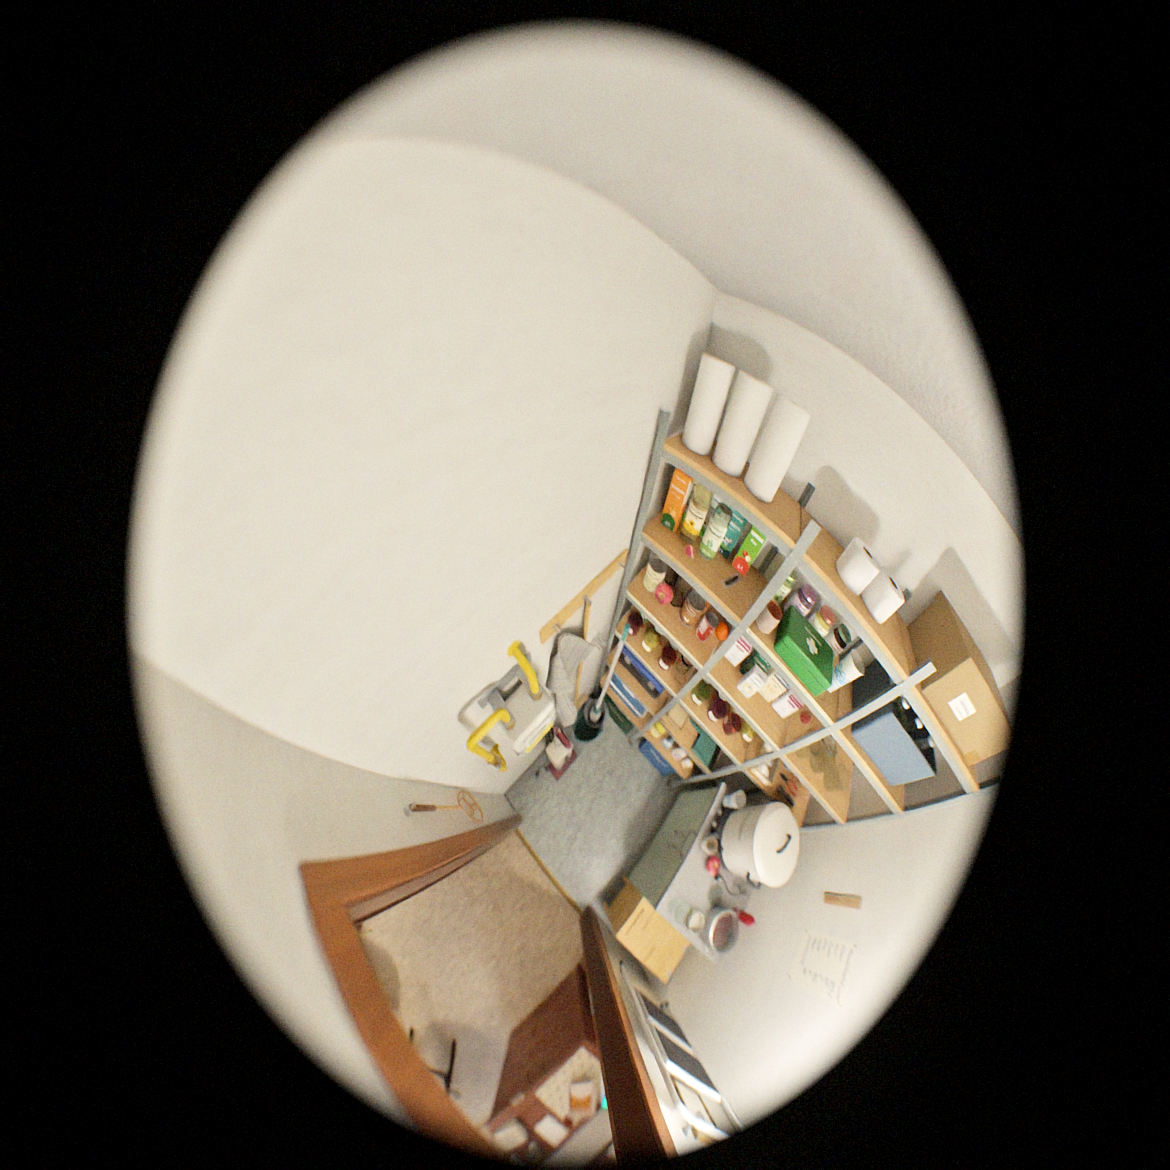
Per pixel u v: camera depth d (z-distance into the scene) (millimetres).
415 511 306
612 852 1645
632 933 959
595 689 2191
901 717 414
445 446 294
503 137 81
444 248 145
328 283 89
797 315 340
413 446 257
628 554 1119
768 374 555
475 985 918
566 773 1994
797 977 299
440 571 397
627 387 512
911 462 278
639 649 1403
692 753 1411
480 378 277
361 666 330
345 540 234
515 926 1253
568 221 201
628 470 727
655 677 1358
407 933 1025
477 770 1042
